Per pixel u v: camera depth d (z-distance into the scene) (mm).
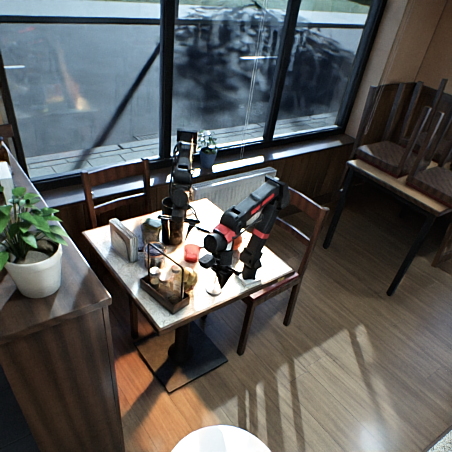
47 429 1285
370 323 2621
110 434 1553
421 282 3032
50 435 1315
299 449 1900
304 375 2235
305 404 2093
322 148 3231
